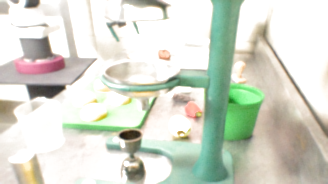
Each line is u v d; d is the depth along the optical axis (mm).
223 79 374
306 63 624
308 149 455
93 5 1331
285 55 823
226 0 320
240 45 1304
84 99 702
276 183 471
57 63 1057
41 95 1085
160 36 1348
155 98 798
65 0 1336
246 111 550
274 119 681
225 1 322
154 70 456
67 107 704
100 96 770
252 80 939
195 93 833
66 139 596
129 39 1383
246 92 636
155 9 328
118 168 505
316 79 554
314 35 593
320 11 572
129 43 1394
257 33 1265
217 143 428
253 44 1292
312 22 613
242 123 565
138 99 406
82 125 630
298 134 512
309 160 446
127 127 615
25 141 589
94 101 719
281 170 503
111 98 717
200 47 1072
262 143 583
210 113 403
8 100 1864
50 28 1039
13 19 973
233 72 1018
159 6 331
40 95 1085
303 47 659
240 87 641
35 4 983
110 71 422
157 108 736
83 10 1352
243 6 1220
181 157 512
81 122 631
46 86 1073
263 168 507
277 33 971
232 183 449
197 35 1315
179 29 1316
